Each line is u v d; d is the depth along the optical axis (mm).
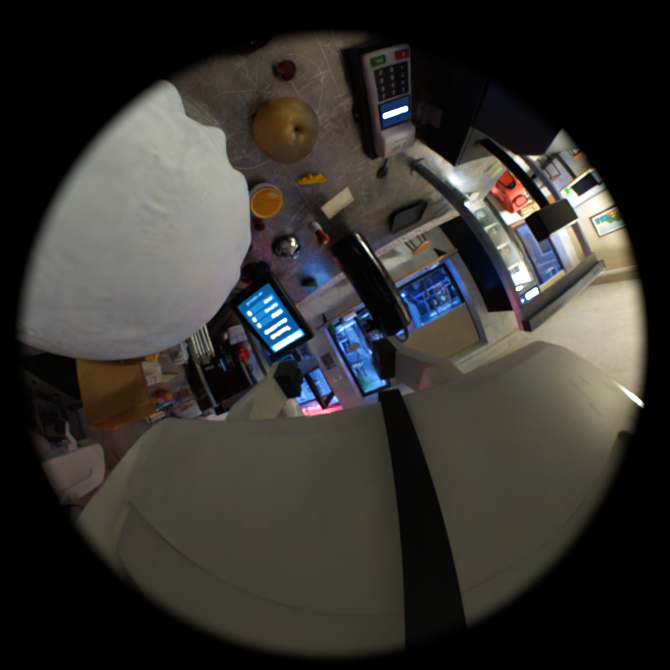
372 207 324
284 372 70
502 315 1457
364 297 470
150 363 351
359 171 195
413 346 2254
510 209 727
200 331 279
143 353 71
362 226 402
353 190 247
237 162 102
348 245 428
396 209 358
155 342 73
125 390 150
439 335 2066
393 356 64
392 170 202
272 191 158
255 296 319
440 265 1878
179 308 70
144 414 256
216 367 780
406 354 57
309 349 704
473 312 1740
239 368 944
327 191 230
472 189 273
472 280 1583
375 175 213
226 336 573
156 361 378
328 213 298
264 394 62
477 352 1721
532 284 806
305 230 328
